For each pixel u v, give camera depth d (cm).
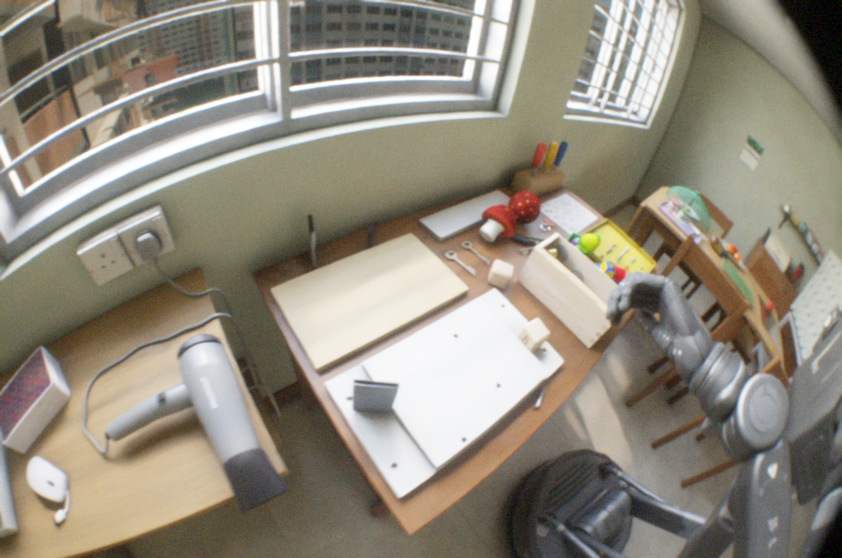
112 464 35.0
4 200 30.1
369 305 62.5
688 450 106.9
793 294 89.4
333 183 66.0
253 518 95.8
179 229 52.3
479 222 83.7
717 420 15.9
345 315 60.7
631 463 108.1
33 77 18.8
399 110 65.6
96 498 31.0
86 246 39.4
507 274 66.3
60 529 25.4
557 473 87.2
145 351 47.8
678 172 204.2
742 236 155.2
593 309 56.2
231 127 51.7
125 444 37.5
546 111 84.9
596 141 121.5
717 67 96.8
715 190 170.1
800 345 64.7
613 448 114.0
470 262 74.3
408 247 73.6
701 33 87.8
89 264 41.0
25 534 21.5
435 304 63.6
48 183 37.3
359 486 107.0
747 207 138.7
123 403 41.5
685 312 19.8
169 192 46.2
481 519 99.3
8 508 21.7
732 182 146.5
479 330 58.3
